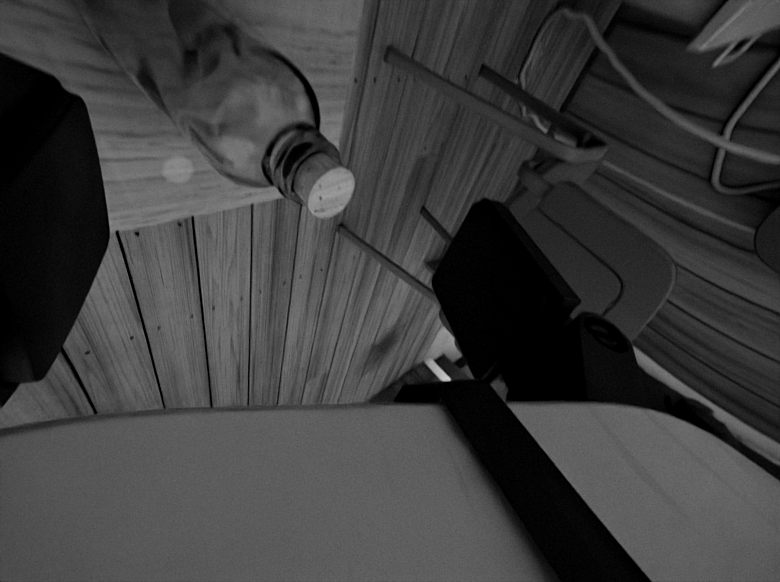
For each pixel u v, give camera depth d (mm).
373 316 1923
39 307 59
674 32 1488
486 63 1242
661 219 1647
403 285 1919
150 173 175
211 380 1375
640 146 1618
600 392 65
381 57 963
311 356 1763
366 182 1229
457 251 110
